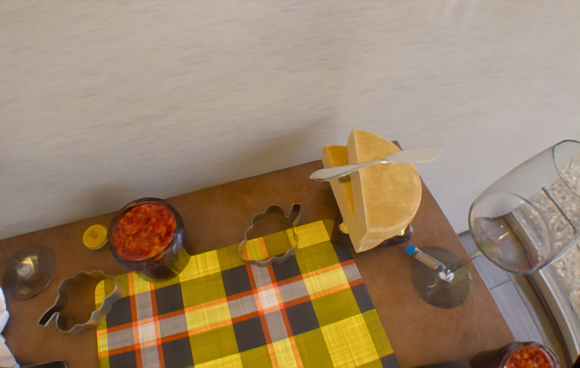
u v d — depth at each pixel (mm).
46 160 322
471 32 340
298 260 385
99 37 236
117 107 295
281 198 436
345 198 351
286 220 401
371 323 342
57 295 367
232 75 303
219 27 259
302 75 328
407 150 358
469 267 372
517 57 401
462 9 309
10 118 267
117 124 312
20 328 344
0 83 238
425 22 312
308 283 369
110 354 329
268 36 279
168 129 337
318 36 294
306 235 403
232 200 436
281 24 273
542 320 1064
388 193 322
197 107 324
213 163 408
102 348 333
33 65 236
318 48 305
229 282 373
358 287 365
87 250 400
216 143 378
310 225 410
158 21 240
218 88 311
